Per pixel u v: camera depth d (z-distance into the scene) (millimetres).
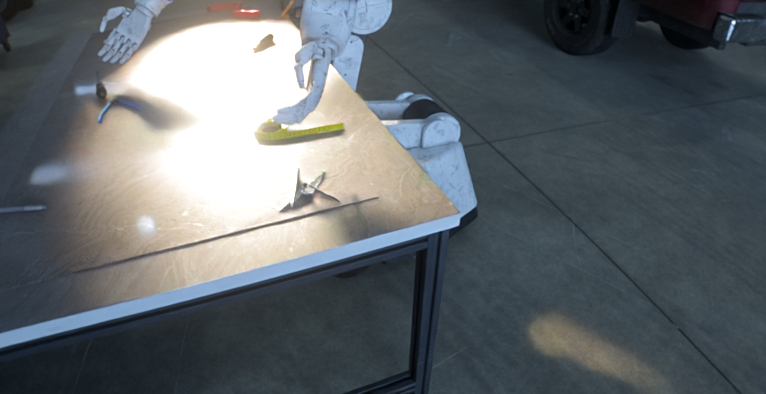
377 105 1575
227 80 1118
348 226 681
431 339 919
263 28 1493
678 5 2477
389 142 881
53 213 673
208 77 1136
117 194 722
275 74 1148
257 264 611
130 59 1275
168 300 571
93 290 551
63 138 878
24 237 622
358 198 733
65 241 621
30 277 557
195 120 940
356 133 907
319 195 737
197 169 788
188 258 612
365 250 673
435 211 716
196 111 975
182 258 612
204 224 669
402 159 834
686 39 3945
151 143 861
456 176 1570
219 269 599
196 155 826
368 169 804
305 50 720
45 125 928
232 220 679
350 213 706
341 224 684
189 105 1001
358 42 1272
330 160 821
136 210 689
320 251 638
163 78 1139
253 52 1290
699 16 2373
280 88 1075
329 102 1019
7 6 4502
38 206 673
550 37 3694
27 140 875
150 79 1136
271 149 847
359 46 1281
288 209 705
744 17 2219
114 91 1077
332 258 654
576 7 3344
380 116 1606
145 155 824
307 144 864
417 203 731
